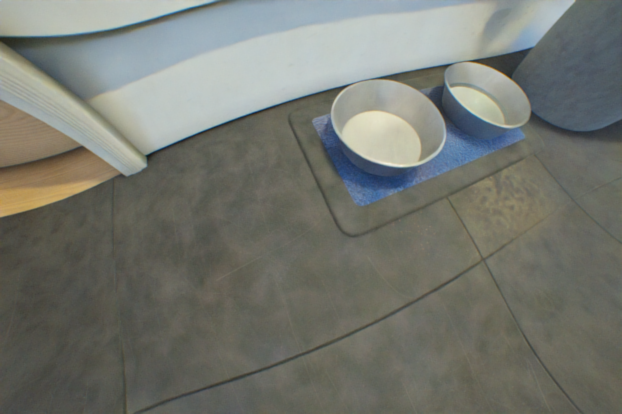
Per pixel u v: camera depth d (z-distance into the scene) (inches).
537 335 11.08
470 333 11.38
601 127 17.30
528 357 10.66
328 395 10.43
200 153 16.50
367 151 15.95
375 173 14.85
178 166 16.09
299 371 10.95
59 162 16.48
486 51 20.60
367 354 11.24
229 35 12.04
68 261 13.20
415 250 13.44
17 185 15.55
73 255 13.37
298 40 14.01
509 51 21.79
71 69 10.00
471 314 11.80
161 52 11.13
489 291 12.26
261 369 11.05
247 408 10.14
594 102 15.19
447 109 16.89
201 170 15.89
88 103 11.42
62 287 12.50
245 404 10.22
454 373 10.58
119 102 12.20
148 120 14.16
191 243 13.76
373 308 12.20
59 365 10.81
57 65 9.74
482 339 11.20
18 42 9.00
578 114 16.18
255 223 14.25
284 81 16.40
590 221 13.87
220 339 11.57
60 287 12.50
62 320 11.71
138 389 10.33
